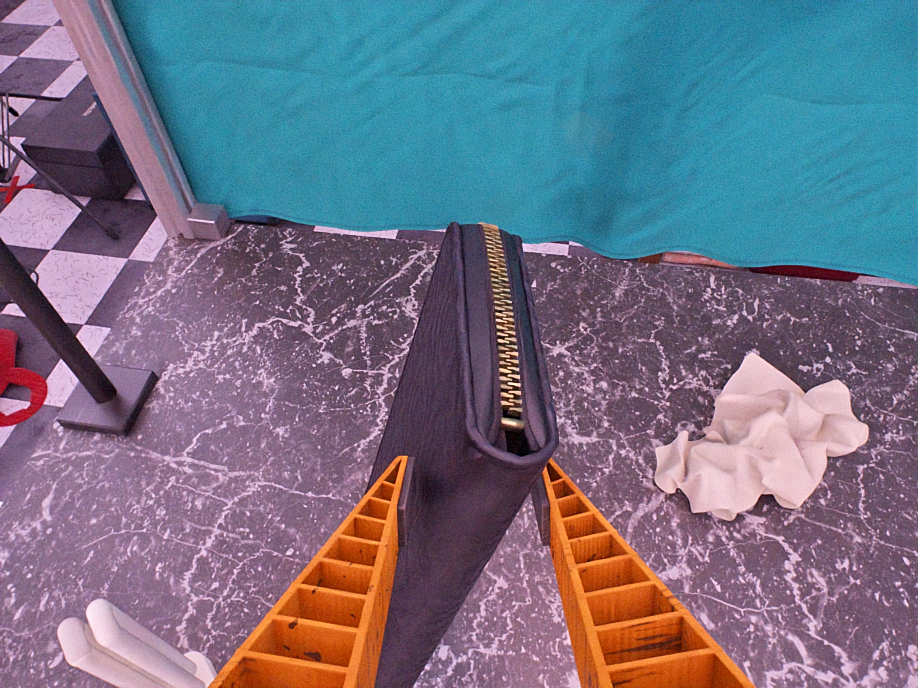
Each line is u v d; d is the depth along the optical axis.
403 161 0.617
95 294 1.853
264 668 0.107
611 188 0.596
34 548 0.490
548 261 0.652
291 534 0.490
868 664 0.424
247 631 0.449
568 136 0.571
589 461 0.518
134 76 0.566
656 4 0.470
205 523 0.497
